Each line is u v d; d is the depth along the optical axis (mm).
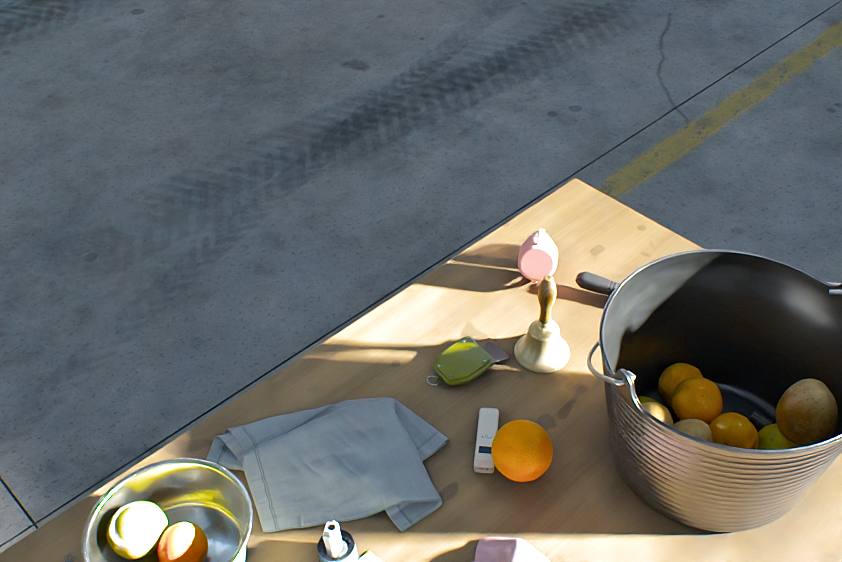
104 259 2765
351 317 2571
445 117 3262
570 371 1389
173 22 3796
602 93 3350
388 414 1281
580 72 3455
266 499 1237
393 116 3273
